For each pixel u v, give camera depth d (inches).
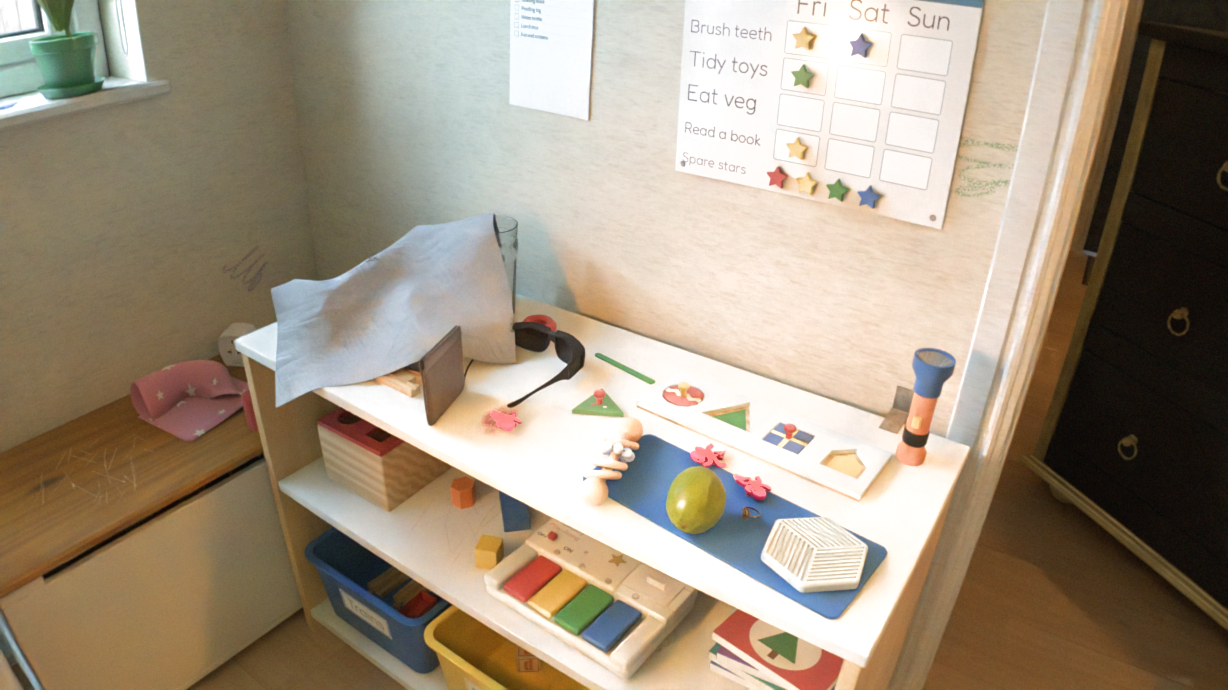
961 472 37.75
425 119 51.37
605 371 42.11
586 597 39.19
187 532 45.71
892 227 36.07
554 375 41.59
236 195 57.26
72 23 48.67
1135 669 52.60
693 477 29.95
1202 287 52.39
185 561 46.08
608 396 39.42
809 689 33.42
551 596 39.18
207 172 54.67
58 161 45.40
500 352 42.42
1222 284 50.78
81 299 49.28
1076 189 30.44
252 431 49.49
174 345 56.34
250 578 50.91
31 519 40.46
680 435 36.94
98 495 42.83
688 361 43.33
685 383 39.10
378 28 50.80
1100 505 63.57
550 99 44.66
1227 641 54.30
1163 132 53.52
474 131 49.20
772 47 35.96
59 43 42.72
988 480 37.38
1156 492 58.04
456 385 38.78
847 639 26.07
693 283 43.87
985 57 30.89
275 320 63.61
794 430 35.81
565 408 38.76
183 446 47.65
